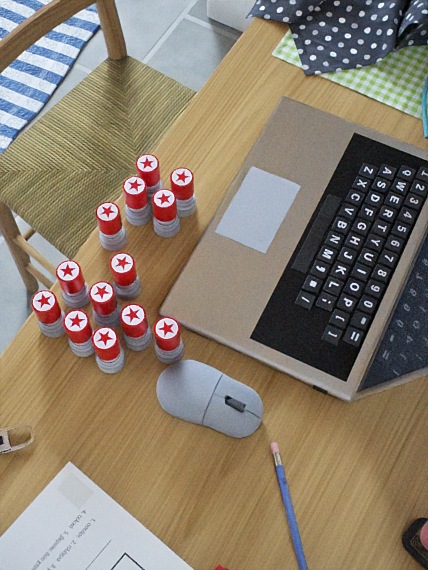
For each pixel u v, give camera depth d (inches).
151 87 54.97
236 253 35.09
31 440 31.69
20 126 75.16
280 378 33.11
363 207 36.07
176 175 34.77
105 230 34.38
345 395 32.13
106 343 31.21
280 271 34.67
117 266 32.75
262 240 35.37
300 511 30.65
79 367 33.36
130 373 33.24
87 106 54.23
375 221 35.79
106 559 29.86
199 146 38.48
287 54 41.06
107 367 32.69
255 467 31.43
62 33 80.61
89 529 30.36
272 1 42.37
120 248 35.85
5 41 48.22
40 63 78.66
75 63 79.19
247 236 35.46
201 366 32.08
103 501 30.79
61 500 30.82
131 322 31.61
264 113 39.37
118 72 55.60
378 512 30.61
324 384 32.33
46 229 49.95
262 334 33.32
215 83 40.25
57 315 32.63
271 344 33.12
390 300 34.02
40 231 50.16
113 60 56.18
